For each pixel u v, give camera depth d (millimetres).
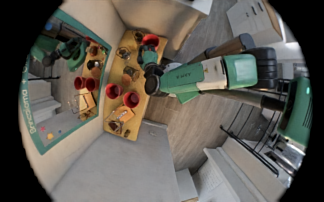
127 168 412
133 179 355
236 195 449
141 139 758
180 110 1201
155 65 265
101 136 561
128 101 505
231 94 303
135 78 481
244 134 1621
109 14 197
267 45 593
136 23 339
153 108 1154
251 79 101
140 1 168
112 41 352
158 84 220
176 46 548
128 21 319
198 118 1274
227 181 695
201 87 170
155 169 483
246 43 133
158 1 167
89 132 407
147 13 248
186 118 1250
